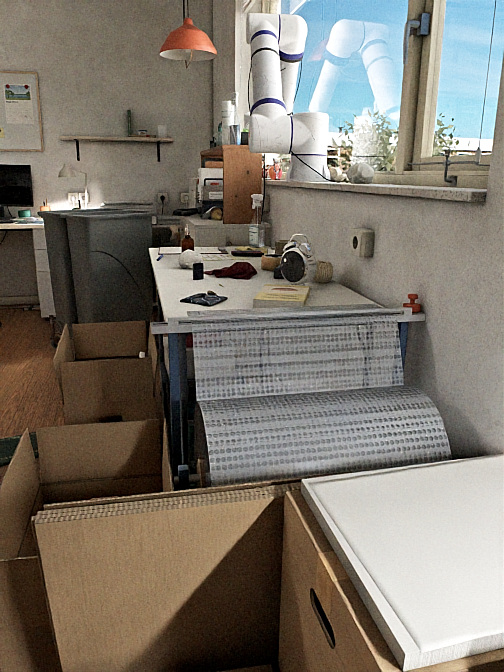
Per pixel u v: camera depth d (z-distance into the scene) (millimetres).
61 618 787
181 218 3426
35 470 1323
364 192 1571
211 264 2117
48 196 4389
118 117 4330
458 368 1202
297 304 1401
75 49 4120
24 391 2755
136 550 761
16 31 3998
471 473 768
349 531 640
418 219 1339
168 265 2082
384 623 512
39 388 2796
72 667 838
